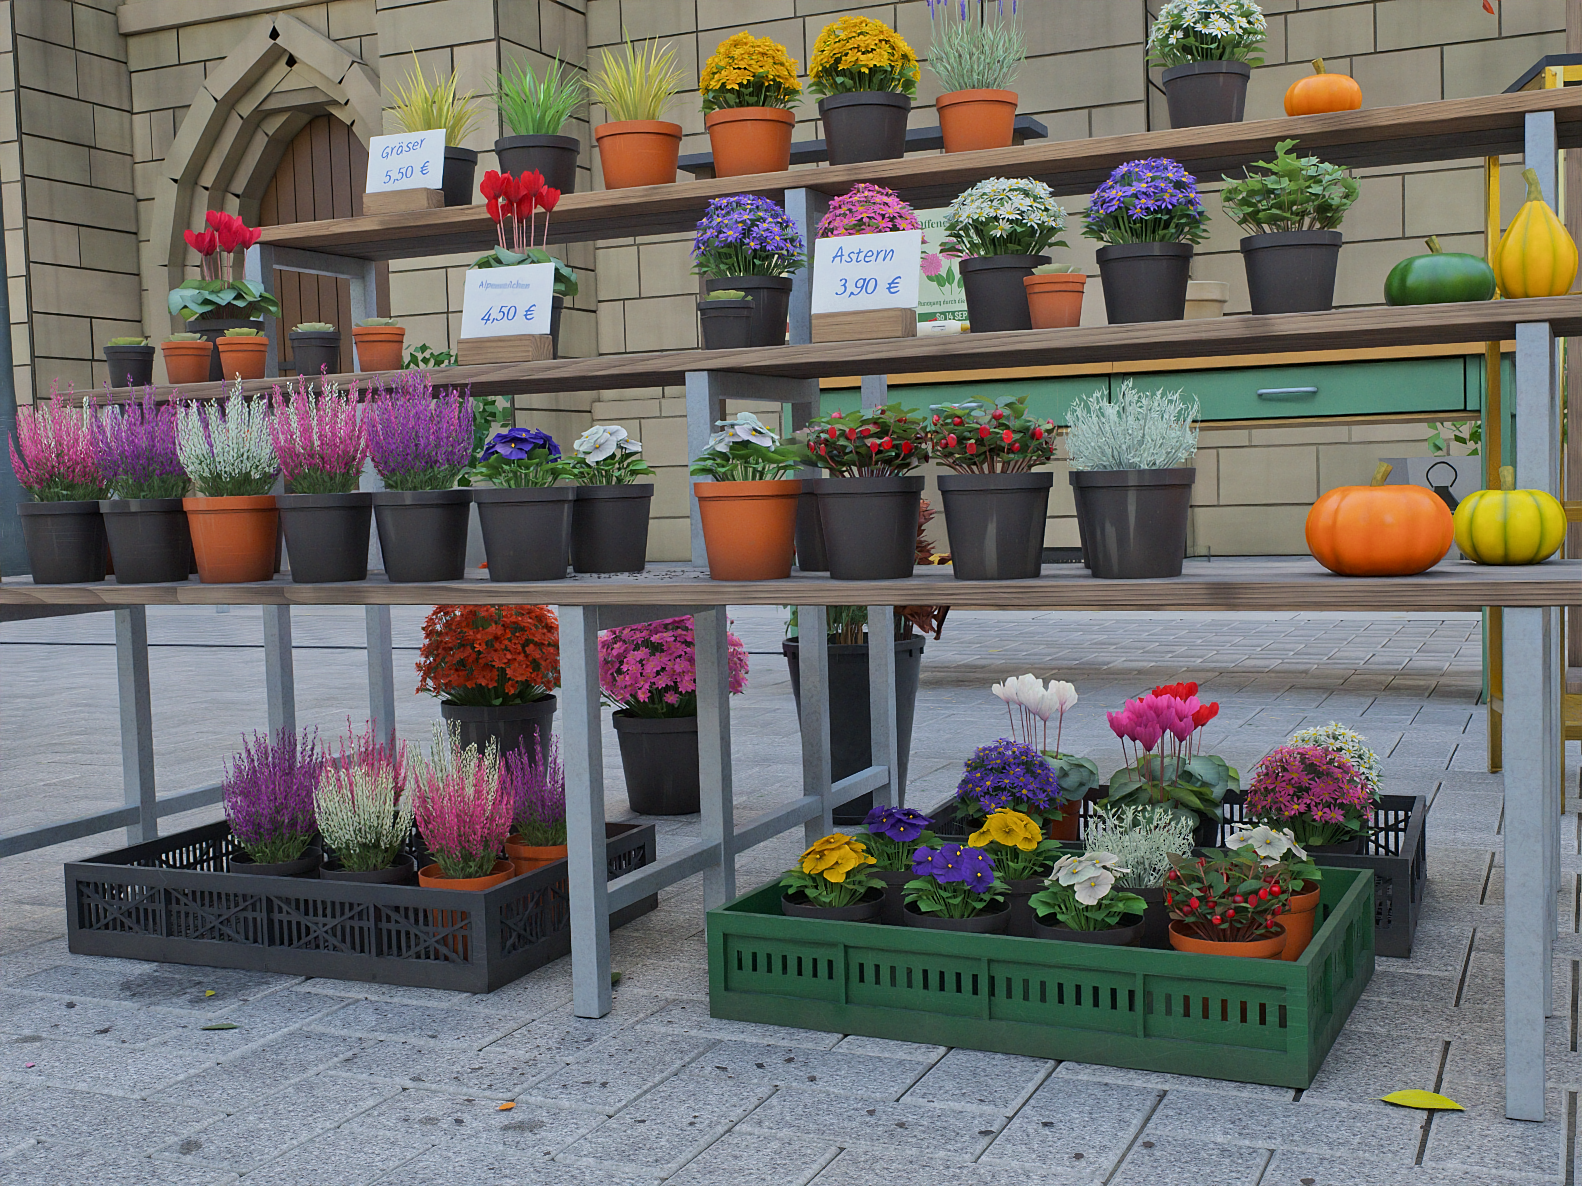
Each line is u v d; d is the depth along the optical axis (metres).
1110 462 1.609
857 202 2.121
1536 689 1.449
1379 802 2.218
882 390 2.576
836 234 2.118
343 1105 1.604
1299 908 1.816
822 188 2.343
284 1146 1.508
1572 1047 1.673
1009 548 1.647
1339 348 2.035
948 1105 1.563
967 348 1.930
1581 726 2.706
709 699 2.095
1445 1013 1.773
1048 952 1.663
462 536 1.950
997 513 1.640
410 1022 1.846
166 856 2.313
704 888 2.116
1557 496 2.214
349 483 2.032
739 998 1.812
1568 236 1.765
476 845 2.013
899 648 2.764
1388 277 1.930
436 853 2.056
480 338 2.194
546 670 3.156
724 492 1.753
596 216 2.528
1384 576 1.532
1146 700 2.173
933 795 3.047
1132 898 1.746
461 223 2.555
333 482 2.042
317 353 2.314
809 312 2.335
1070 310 1.909
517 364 2.162
